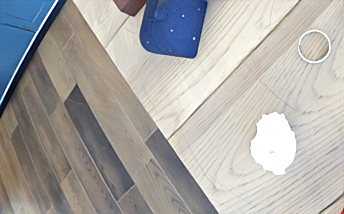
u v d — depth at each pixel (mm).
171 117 330
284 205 260
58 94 1734
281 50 270
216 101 303
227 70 298
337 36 242
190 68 321
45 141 1786
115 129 1466
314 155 249
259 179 274
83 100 1606
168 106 333
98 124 1532
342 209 231
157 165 1322
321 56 250
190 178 1230
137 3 352
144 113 1376
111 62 1508
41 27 1798
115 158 1457
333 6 244
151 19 292
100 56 1555
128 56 369
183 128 322
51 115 1762
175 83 330
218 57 304
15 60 1775
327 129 244
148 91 349
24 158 1922
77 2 434
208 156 304
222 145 297
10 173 2033
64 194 1664
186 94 322
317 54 252
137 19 365
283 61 269
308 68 256
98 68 1557
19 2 1496
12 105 2050
